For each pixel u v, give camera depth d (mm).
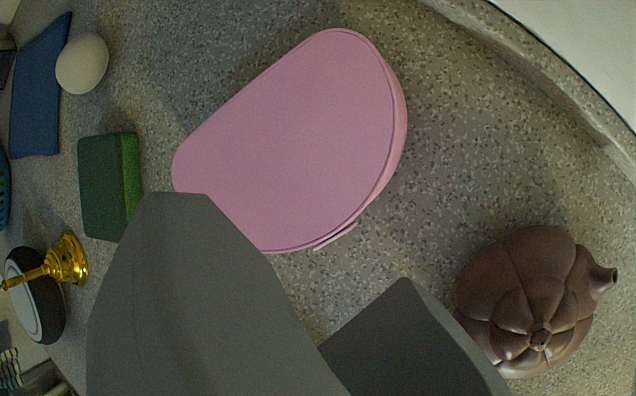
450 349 102
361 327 136
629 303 213
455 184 246
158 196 76
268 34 266
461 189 245
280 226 222
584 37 131
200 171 233
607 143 186
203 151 230
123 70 312
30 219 410
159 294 53
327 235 215
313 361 58
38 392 1183
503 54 210
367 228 268
